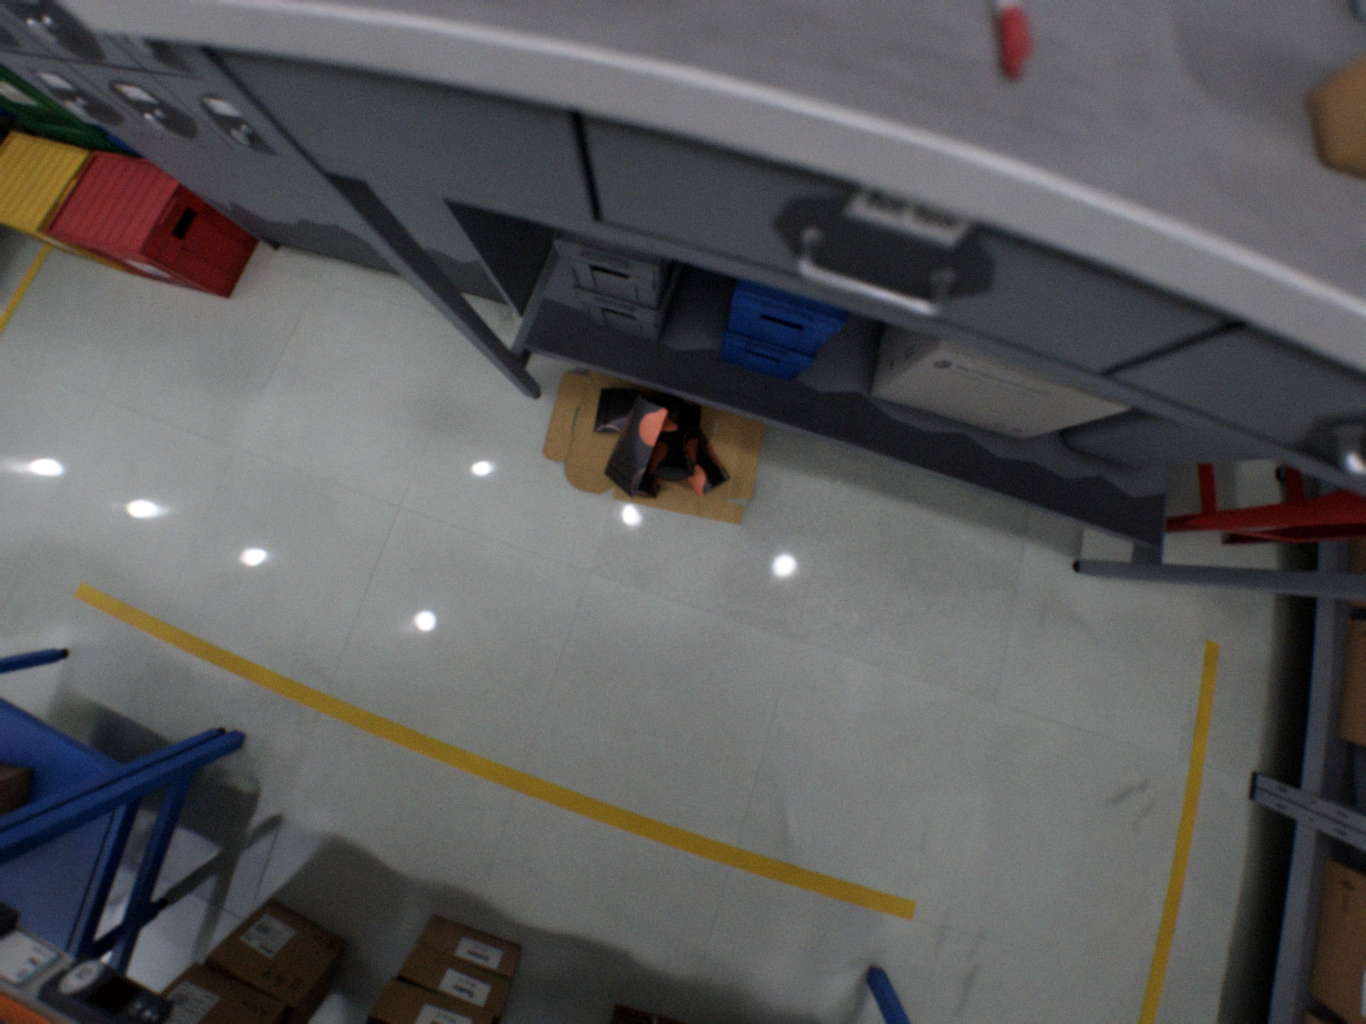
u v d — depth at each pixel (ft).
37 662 2.864
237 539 3.222
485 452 3.334
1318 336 0.577
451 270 3.040
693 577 3.166
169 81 1.737
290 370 3.465
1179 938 2.689
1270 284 0.538
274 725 2.985
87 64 1.733
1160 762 2.908
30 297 3.632
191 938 2.720
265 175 2.448
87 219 2.916
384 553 3.202
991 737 2.958
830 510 3.247
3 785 2.239
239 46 0.704
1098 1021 2.606
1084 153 0.548
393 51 0.649
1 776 2.257
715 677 3.045
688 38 0.580
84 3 0.670
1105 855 2.804
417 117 0.881
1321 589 1.744
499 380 3.436
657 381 2.737
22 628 3.097
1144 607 3.106
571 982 2.699
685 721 2.994
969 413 2.534
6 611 3.120
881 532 3.217
